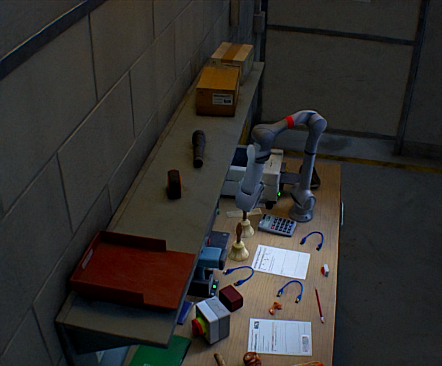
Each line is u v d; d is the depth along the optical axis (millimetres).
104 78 1276
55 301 1144
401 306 3042
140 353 1647
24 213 969
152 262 1264
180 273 1236
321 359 1655
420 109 4194
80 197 1227
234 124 1897
